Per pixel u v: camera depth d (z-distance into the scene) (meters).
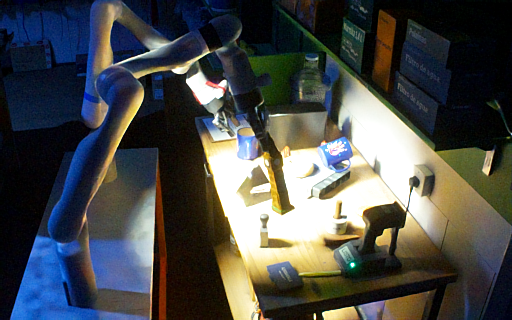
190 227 3.126
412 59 1.205
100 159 1.311
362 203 1.836
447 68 1.075
